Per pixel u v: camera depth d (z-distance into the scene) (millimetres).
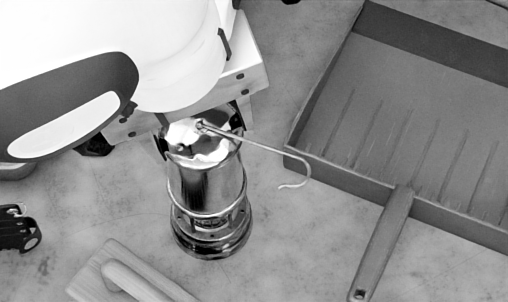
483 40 1225
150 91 740
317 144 1169
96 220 1139
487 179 1150
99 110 682
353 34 1225
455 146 1166
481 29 1231
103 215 1141
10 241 1107
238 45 817
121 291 1041
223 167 968
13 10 637
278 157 1167
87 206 1146
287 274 1112
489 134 1172
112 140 850
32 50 639
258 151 1170
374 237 1069
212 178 975
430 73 1203
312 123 1180
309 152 1166
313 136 1173
